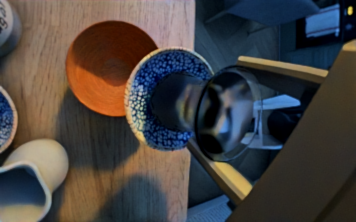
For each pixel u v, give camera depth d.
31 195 0.149
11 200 0.125
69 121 0.199
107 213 0.238
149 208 0.276
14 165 0.104
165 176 0.284
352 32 1.181
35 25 0.164
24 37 0.160
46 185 0.118
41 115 0.181
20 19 0.155
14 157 0.130
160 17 0.242
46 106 0.182
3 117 0.154
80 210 0.216
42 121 0.182
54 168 0.149
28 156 0.134
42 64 0.174
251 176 1.977
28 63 0.166
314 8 0.953
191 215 1.305
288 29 1.761
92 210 0.225
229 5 1.009
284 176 0.051
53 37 0.176
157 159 0.272
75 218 0.213
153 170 0.271
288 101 0.436
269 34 1.821
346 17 1.206
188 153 0.302
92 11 0.194
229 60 1.522
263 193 0.054
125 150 0.243
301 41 1.606
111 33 0.183
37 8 0.162
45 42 0.172
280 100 0.452
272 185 0.053
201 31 1.326
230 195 0.073
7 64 0.155
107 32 0.179
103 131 0.224
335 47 1.340
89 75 0.190
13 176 0.151
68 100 0.195
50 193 0.122
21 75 0.164
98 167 0.225
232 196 0.072
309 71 0.065
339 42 1.317
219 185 0.081
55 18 0.173
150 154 0.265
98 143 0.222
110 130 0.229
